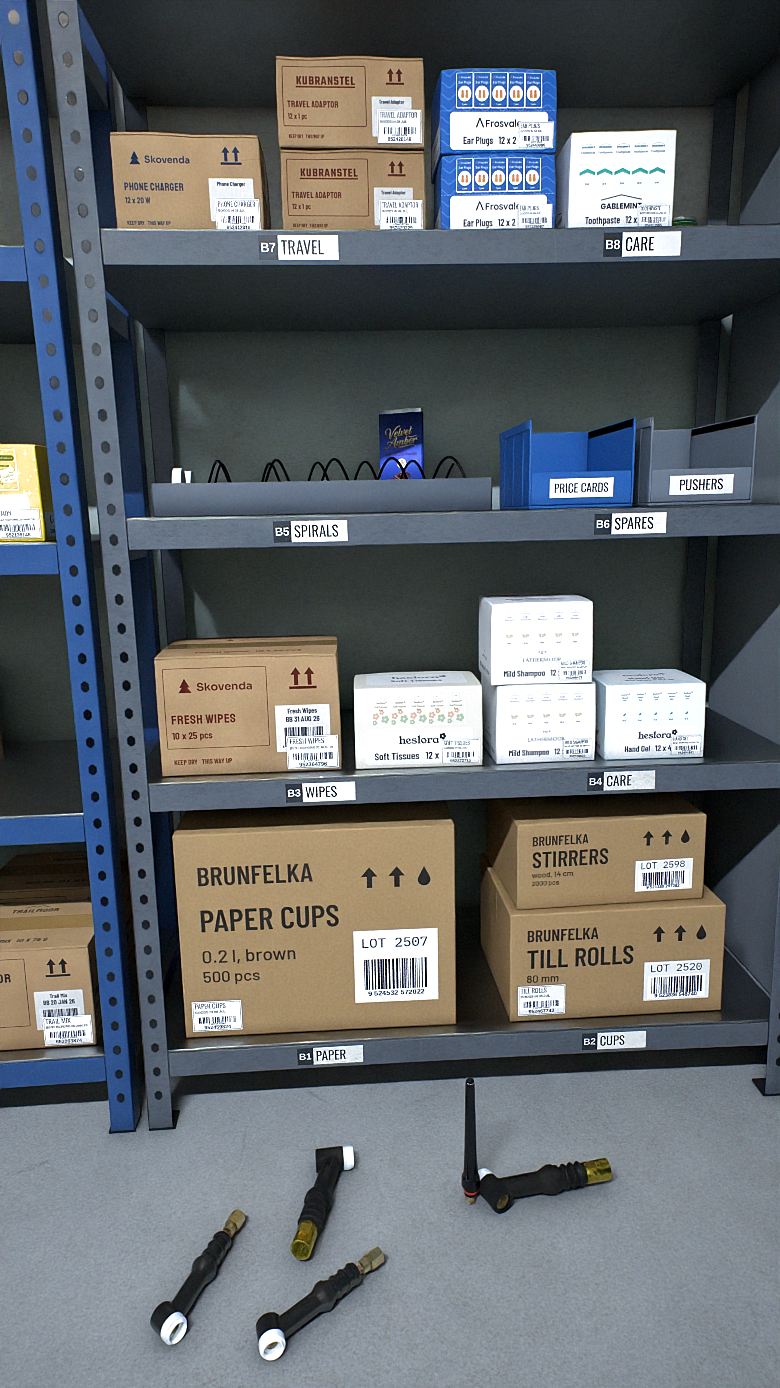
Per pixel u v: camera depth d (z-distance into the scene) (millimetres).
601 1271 1118
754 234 1170
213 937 1357
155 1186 1271
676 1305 1073
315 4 1205
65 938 1369
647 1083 1467
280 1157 1318
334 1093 1456
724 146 1524
